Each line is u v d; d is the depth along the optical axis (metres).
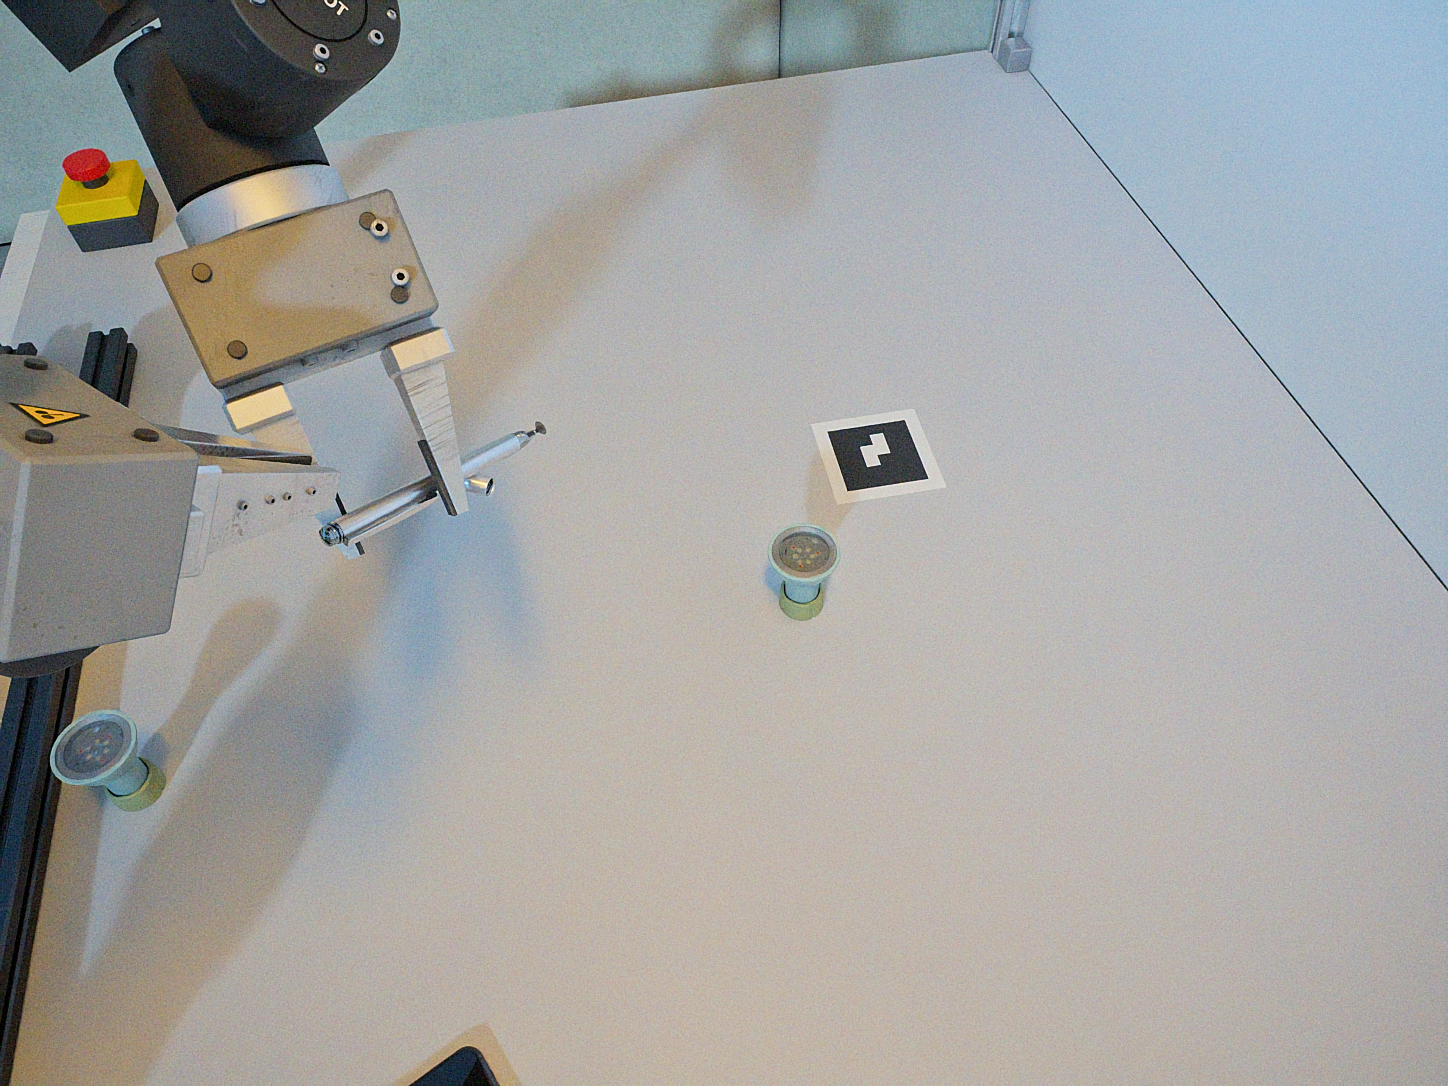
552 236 1.041
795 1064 0.574
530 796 0.675
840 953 0.610
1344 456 0.835
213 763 0.694
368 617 0.763
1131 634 0.740
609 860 0.647
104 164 1.005
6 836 0.634
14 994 0.595
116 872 0.649
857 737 0.695
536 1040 0.584
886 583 0.772
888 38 1.753
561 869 0.644
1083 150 1.115
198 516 0.293
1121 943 0.610
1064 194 1.066
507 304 0.978
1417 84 0.701
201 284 0.353
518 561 0.792
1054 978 0.599
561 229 1.048
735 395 0.897
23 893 0.621
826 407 0.886
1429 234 0.715
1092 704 0.707
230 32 0.308
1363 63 0.742
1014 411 0.878
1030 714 0.703
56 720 0.702
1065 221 1.038
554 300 0.980
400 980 0.606
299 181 0.364
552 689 0.723
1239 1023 0.582
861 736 0.696
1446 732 0.688
